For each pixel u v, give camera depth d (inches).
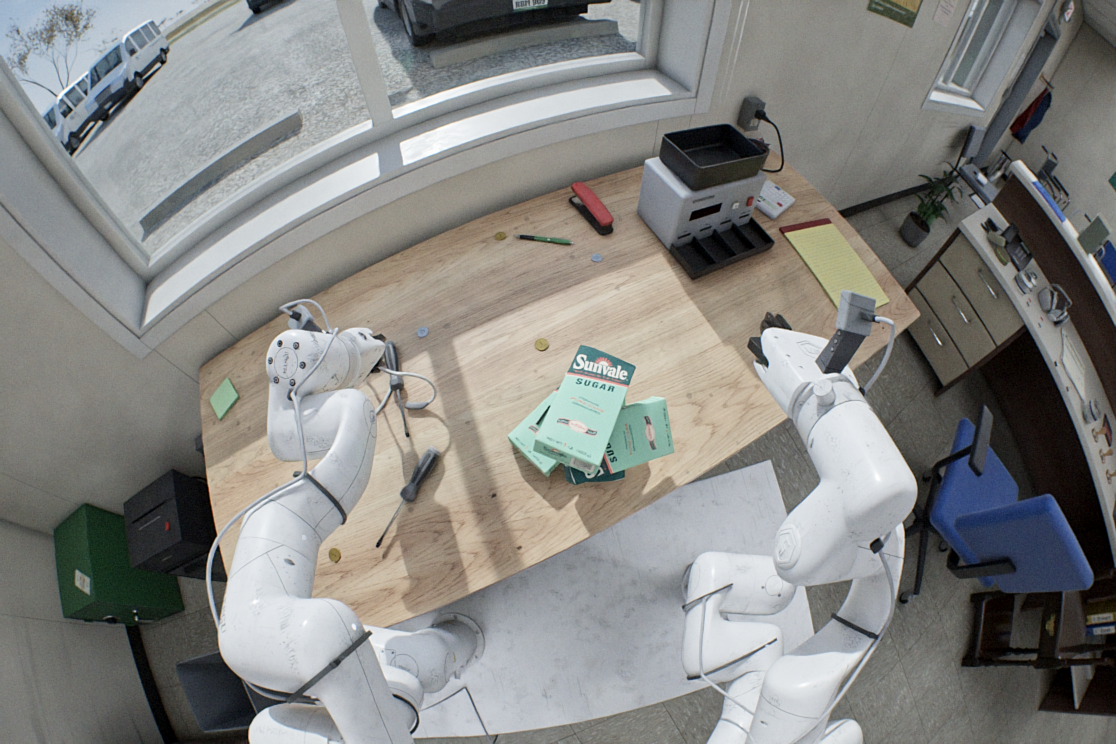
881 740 37.94
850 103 44.46
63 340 18.62
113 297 21.61
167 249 27.04
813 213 39.85
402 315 34.32
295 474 13.81
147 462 38.04
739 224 37.66
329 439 16.50
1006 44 36.54
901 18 28.50
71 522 31.23
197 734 36.93
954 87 55.74
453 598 25.74
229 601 9.78
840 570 11.66
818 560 11.56
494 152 33.55
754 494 35.51
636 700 28.70
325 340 18.16
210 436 30.00
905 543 51.90
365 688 9.80
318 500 13.86
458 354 32.78
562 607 32.15
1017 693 33.28
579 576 33.17
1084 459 36.46
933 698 39.15
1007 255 38.26
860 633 11.72
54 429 22.55
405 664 19.64
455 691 29.03
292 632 9.13
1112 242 55.13
